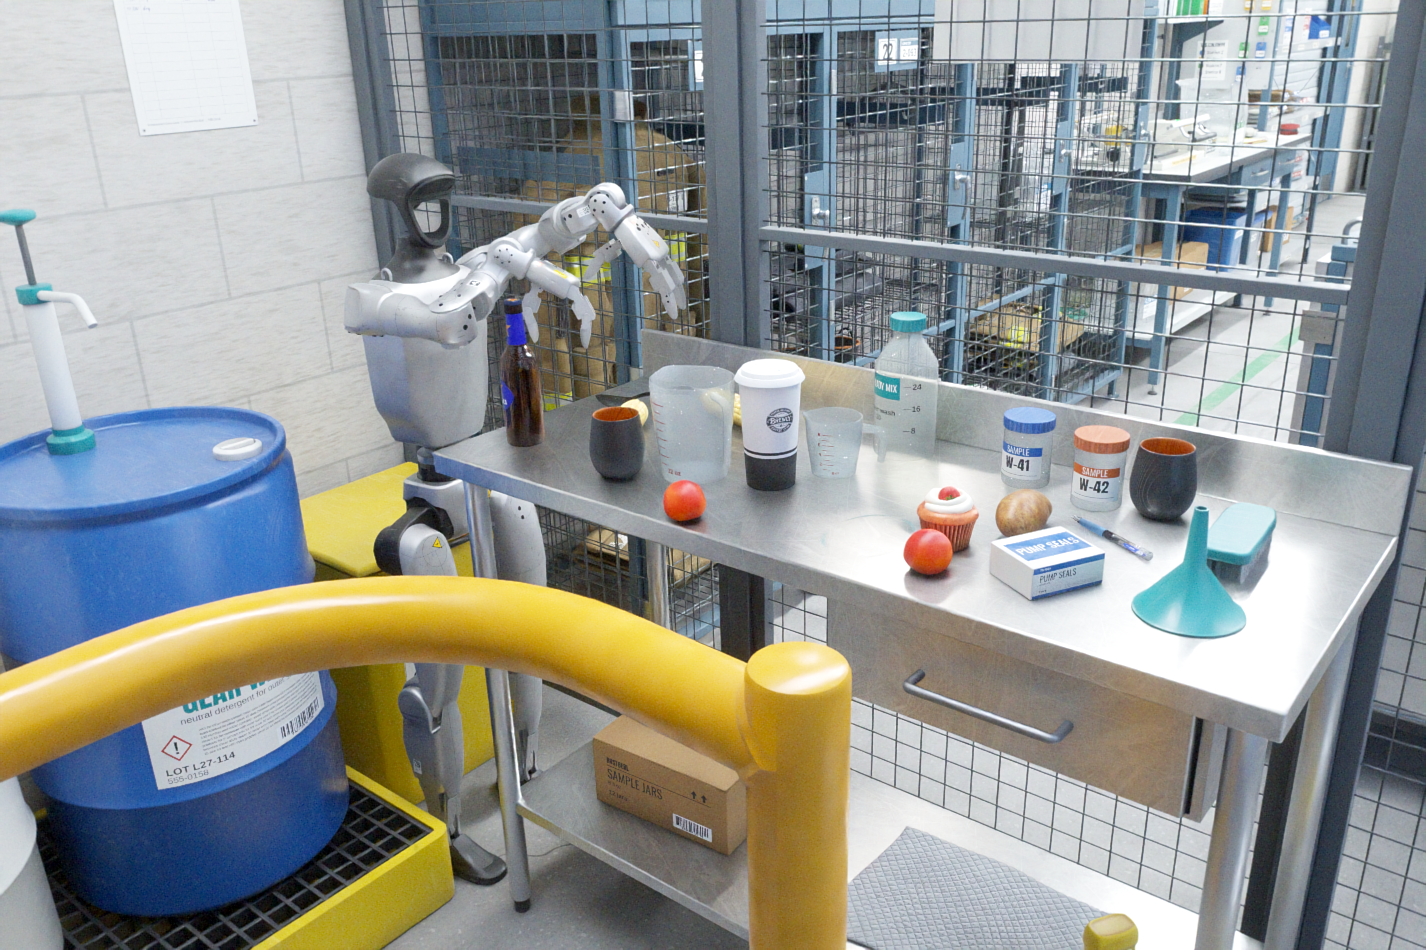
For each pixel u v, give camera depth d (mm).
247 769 1913
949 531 1425
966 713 1295
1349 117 9411
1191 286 1535
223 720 1861
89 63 2069
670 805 1959
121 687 965
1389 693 2330
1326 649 1205
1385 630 1515
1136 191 4541
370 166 2524
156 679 983
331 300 2546
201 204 2278
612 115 2311
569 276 1884
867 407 1884
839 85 3851
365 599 1054
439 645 1050
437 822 2172
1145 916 1768
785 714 838
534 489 1699
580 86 2974
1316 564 1384
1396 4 9671
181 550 1748
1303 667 1172
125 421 2085
